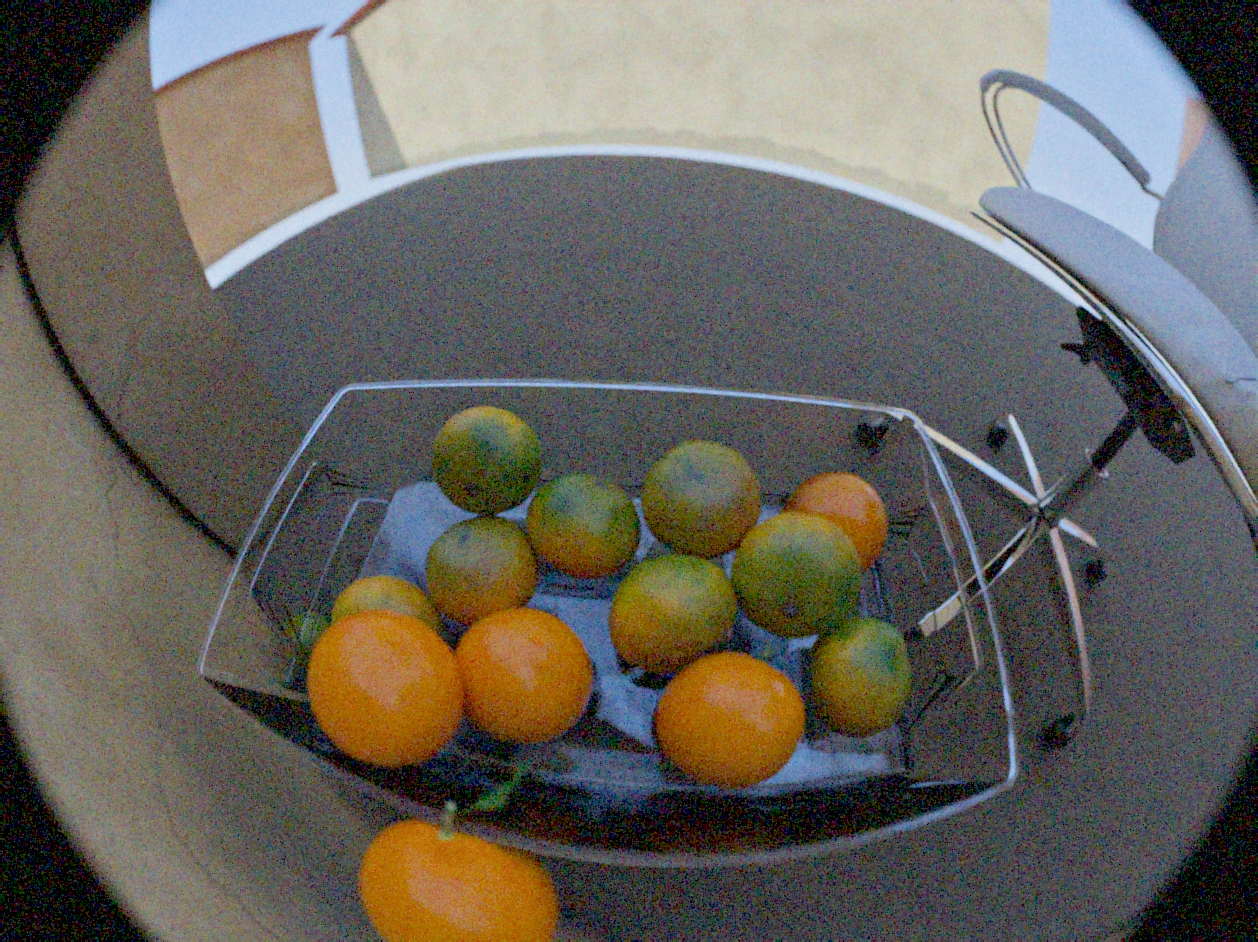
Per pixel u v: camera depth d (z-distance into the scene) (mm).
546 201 1823
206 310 288
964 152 2392
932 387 759
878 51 2028
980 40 1118
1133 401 170
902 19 1500
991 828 212
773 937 191
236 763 129
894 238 1698
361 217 2488
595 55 3495
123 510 170
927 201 3146
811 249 1323
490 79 4237
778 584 191
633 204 1692
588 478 256
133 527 180
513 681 167
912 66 1951
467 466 227
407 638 146
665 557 223
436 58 3996
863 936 164
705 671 178
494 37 3502
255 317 1228
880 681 160
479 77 4240
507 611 203
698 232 1367
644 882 253
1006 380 820
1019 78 140
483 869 80
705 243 1275
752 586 201
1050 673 330
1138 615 323
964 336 962
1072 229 149
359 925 79
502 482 235
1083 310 221
